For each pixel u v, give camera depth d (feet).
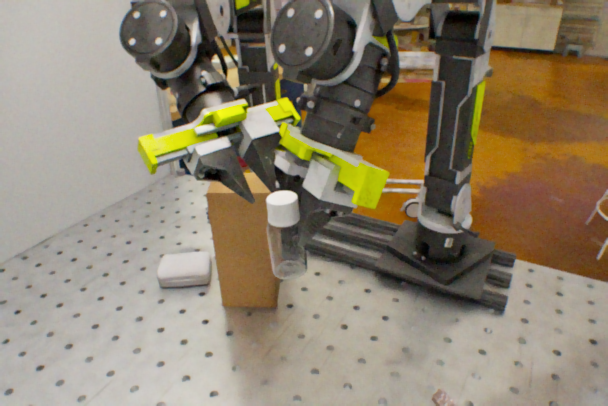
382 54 1.159
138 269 2.624
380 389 1.813
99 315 2.262
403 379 1.855
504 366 1.893
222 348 2.044
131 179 3.509
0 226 2.640
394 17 1.081
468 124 1.914
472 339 2.046
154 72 1.383
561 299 2.273
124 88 3.224
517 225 7.622
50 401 1.781
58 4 2.609
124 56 3.149
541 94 16.182
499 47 26.203
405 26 19.631
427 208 2.435
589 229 7.432
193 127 1.402
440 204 2.230
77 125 2.953
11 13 2.378
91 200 3.212
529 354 1.947
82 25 2.791
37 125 2.698
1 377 1.892
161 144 1.328
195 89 1.400
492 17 1.702
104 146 3.197
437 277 2.305
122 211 3.299
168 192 3.576
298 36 1.033
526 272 2.495
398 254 2.510
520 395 1.753
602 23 23.635
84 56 2.864
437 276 2.302
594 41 23.510
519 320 2.146
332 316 2.221
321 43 0.990
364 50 1.143
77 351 2.036
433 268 2.341
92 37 2.879
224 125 1.417
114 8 2.967
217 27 1.510
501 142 11.453
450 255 2.373
